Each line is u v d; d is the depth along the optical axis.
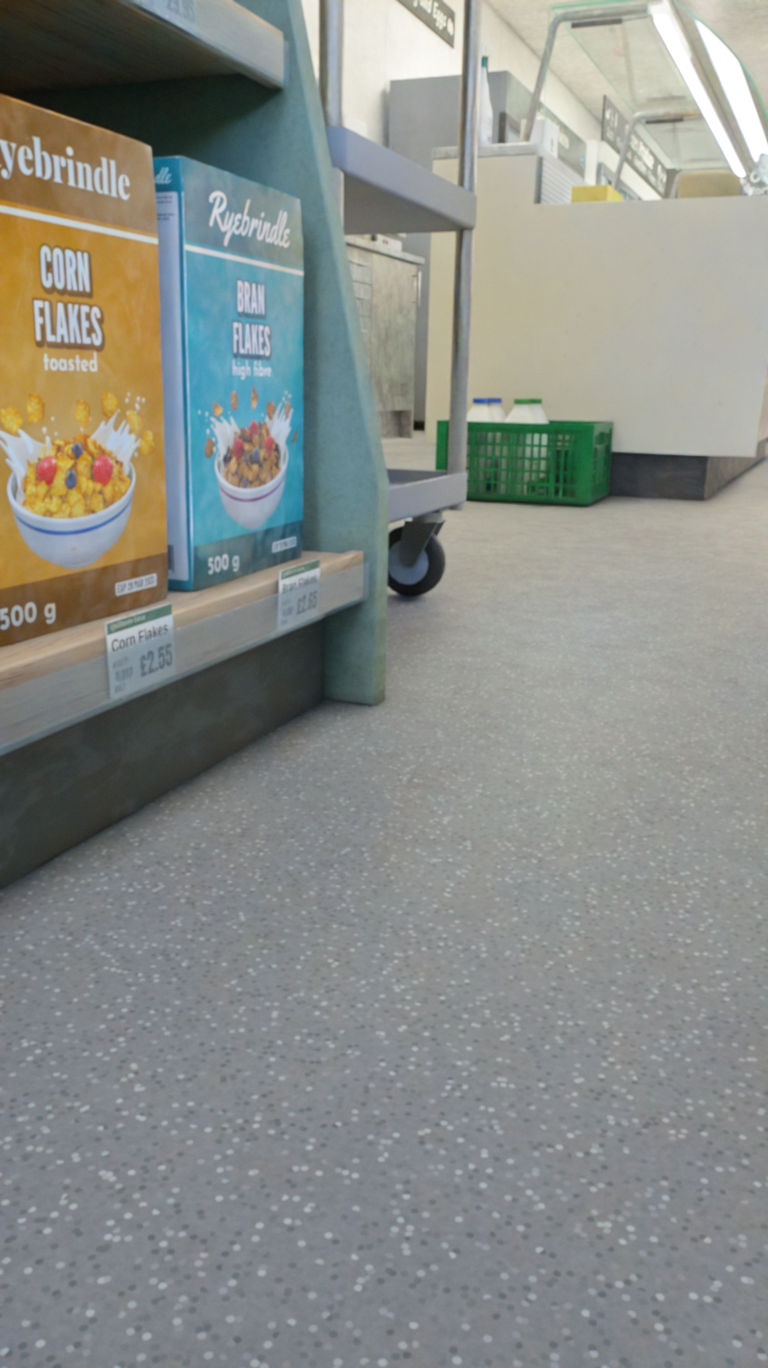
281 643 0.955
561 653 1.258
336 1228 0.398
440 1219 0.403
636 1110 0.466
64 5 0.779
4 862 0.653
